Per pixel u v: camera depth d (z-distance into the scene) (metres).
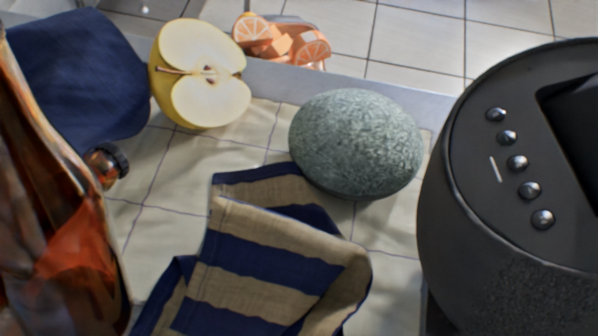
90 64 0.488
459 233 0.316
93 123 0.470
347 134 0.434
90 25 0.502
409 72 1.956
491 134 0.336
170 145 0.466
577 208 0.299
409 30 2.095
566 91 0.349
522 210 0.305
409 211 0.449
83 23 0.504
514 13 2.219
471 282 0.320
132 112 0.481
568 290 0.284
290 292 0.366
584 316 0.290
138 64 0.508
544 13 2.237
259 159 0.466
